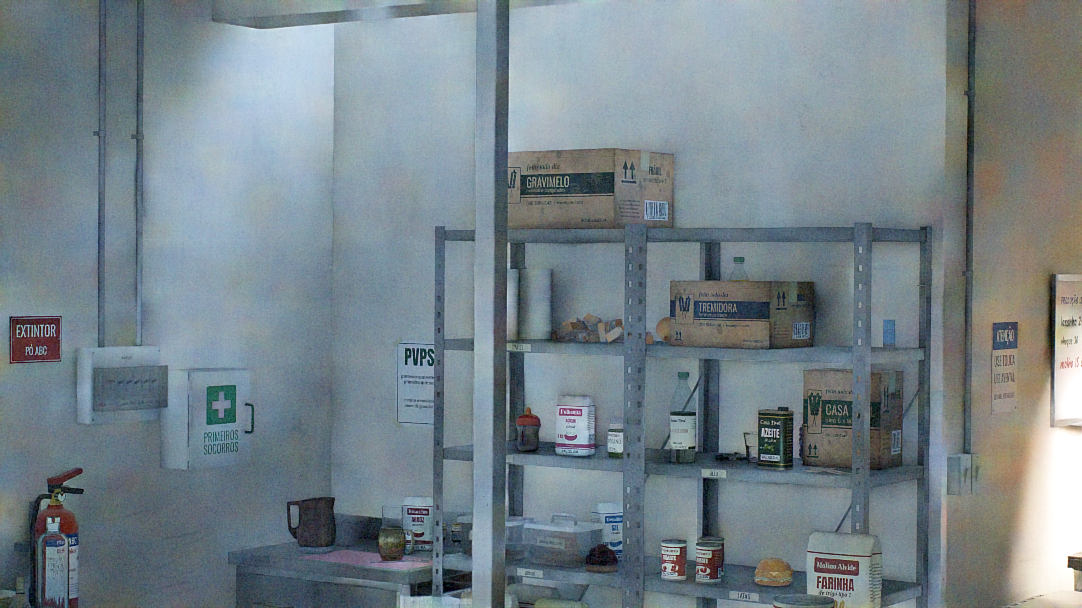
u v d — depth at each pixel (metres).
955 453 5.871
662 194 6.126
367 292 6.975
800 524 6.042
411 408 6.867
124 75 6.222
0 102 5.817
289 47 6.856
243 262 6.682
